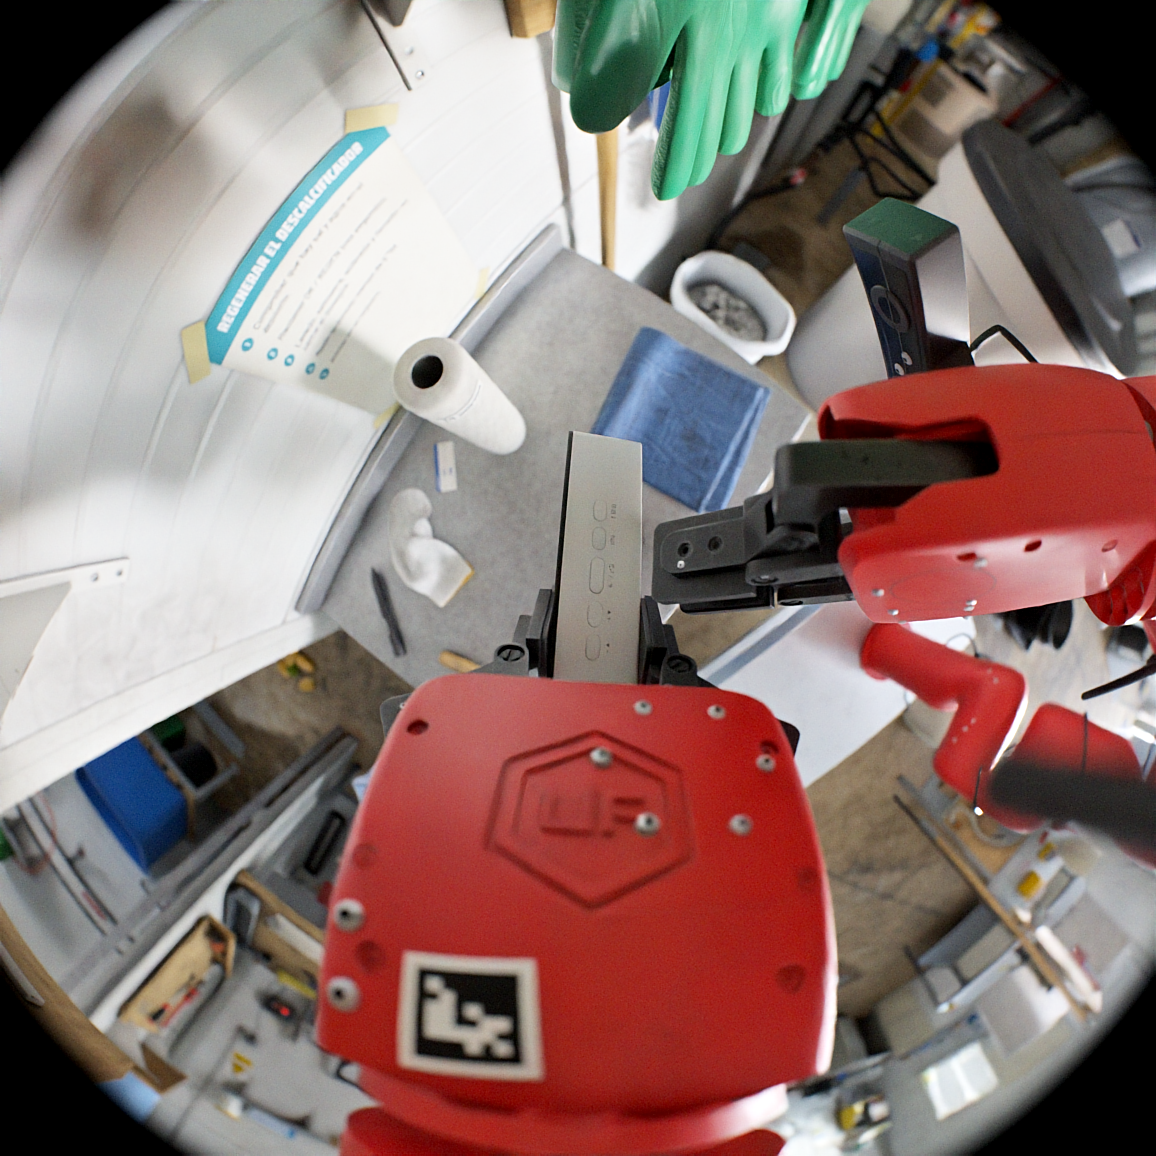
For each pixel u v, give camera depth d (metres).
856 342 0.814
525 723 0.090
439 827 0.064
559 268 0.469
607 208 0.380
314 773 1.255
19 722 0.087
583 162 0.345
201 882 0.583
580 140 0.301
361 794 1.247
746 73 0.068
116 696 0.211
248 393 0.237
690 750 0.084
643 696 0.100
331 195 0.165
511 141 0.242
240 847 0.781
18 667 0.068
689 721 0.092
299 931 0.751
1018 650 1.329
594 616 0.163
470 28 0.096
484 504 0.525
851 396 0.081
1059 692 1.338
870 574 0.084
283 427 0.302
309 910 0.872
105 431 0.126
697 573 0.139
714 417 0.486
